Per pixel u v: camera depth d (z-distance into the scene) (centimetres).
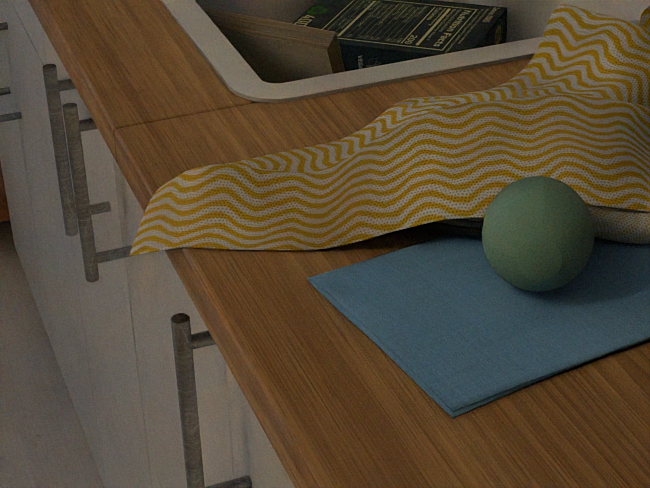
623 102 82.8
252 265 75.8
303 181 81.3
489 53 98.7
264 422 67.3
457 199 76.1
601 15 89.7
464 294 72.5
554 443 62.4
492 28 129.5
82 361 172.1
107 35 103.9
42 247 188.7
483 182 76.6
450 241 77.2
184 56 100.3
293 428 63.8
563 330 69.4
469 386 65.6
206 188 80.3
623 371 66.9
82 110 128.0
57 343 197.5
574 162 76.8
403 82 95.7
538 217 68.8
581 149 77.8
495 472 60.8
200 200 80.0
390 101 93.2
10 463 197.8
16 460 198.3
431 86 95.1
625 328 69.4
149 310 116.2
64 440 202.0
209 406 100.3
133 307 124.1
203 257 76.7
